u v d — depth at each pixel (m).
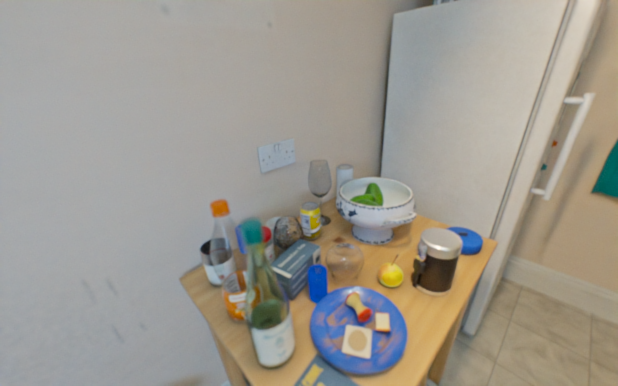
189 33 0.567
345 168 0.939
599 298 1.317
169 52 0.551
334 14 0.838
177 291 0.733
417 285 0.617
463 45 0.848
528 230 1.453
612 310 1.297
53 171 0.479
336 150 1.055
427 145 1.053
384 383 0.437
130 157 0.558
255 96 0.725
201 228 0.728
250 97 0.715
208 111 0.646
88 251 0.554
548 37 0.706
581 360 1.153
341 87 0.965
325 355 0.468
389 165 1.217
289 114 0.829
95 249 0.562
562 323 1.320
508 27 0.756
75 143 0.489
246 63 0.679
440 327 0.526
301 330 0.535
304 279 0.631
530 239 1.462
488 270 1.058
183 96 0.596
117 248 0.592
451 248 0.535
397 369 0.457
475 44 0.825
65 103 0.464
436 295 0.594
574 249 1.336
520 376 1.107
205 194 0.706
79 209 0.522
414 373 0.449
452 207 1.072
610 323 1.307
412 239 0.801
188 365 0.840
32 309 0.516
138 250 0.626
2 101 0.413
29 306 0.512
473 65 0.848
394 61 1.027
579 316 1.351
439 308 0.568
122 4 0.478
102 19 0.465
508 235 0.958
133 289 0.645
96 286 0.585
